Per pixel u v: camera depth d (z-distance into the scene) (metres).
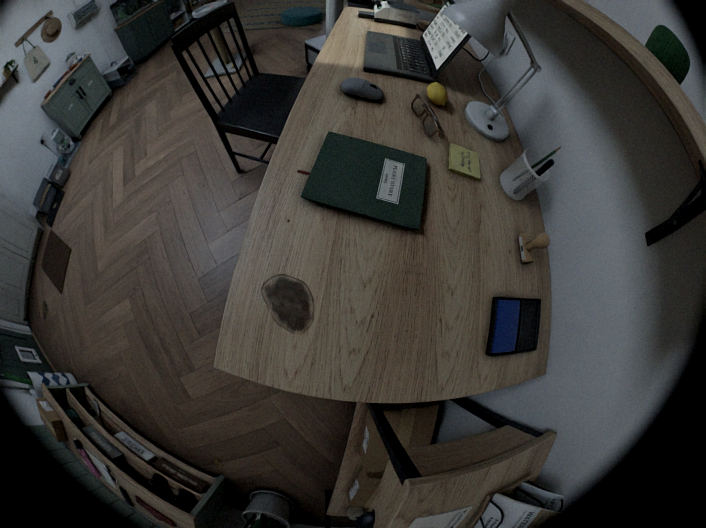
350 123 0.487
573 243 0.296
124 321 0.784
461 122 0.517
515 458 0.096
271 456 0.548
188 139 1.398
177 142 1.386
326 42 0.682
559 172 0.366
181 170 1.273
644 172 0.120
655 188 0.094
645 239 0.109
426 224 0.383
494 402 0.331
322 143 0.456
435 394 0.243
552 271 0.341
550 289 0.316
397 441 0.251
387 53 0.632
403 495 0.100
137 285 0.904
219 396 0.697
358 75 0.581
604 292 0.178
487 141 0.493
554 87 0.361
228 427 0.611
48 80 0.790
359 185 0.392
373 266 0.346
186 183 1.230
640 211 0.128
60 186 1.146
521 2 0.400
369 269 0.344
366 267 0.345
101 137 1.440
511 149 0.489
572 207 0.315
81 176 1.216
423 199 0.406
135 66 2.122
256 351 0.274
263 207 0.386
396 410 0.474
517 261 0.349
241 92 0.961
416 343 0.288
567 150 0.338
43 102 0.787
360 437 0.512
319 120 0.488
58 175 1.054
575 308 0.239
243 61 0.909
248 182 1.249
